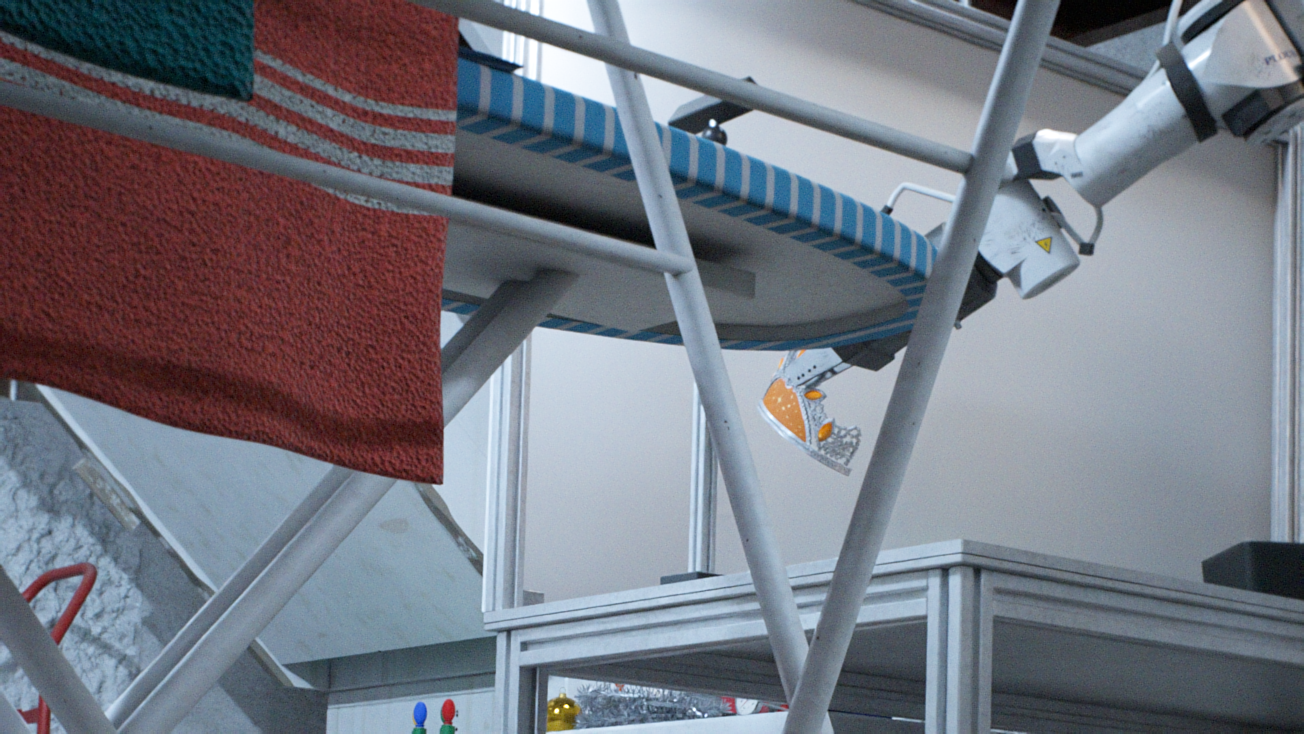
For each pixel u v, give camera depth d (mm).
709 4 3149
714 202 1541
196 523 4996
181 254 1214
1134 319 3598
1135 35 5039
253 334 1239
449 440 4455
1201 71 2353
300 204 1263
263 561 1526
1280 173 3797
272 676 5245
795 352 2634
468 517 4472
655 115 3087
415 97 1307
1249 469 3735
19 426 5587
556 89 1437
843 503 3241
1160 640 2506
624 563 3022
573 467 2984
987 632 2360
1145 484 3594
